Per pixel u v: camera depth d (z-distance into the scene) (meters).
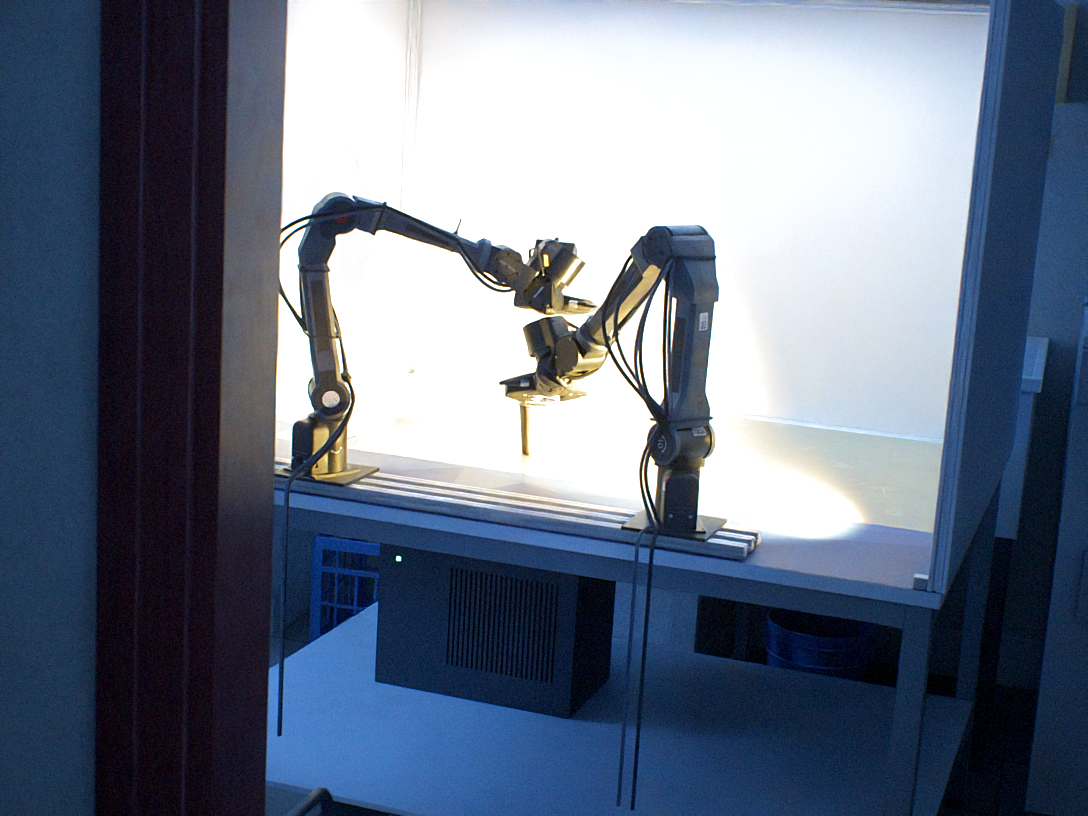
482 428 3.204
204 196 1.493
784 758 3.038
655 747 3.053
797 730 3.173
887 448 3.240
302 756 2.924
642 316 2.377
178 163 1.483
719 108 3.405
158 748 1.594
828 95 3.326
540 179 3.561
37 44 1.518
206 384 1.525
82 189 1.529
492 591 3.169
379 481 2.681
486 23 3.545
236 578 1.594
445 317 3.688
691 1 3.369
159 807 1.605
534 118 3.543
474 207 3.622
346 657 3.415
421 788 2.824
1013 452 3.461
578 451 3.060
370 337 3.601
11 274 1.567
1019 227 2.761
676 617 3.789
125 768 1.599
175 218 1.493
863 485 2.930
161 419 1.532
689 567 2.452
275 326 1.612
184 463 1.533
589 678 3.249
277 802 3.274
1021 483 3.467
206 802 1.601
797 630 3.937
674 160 3.454
